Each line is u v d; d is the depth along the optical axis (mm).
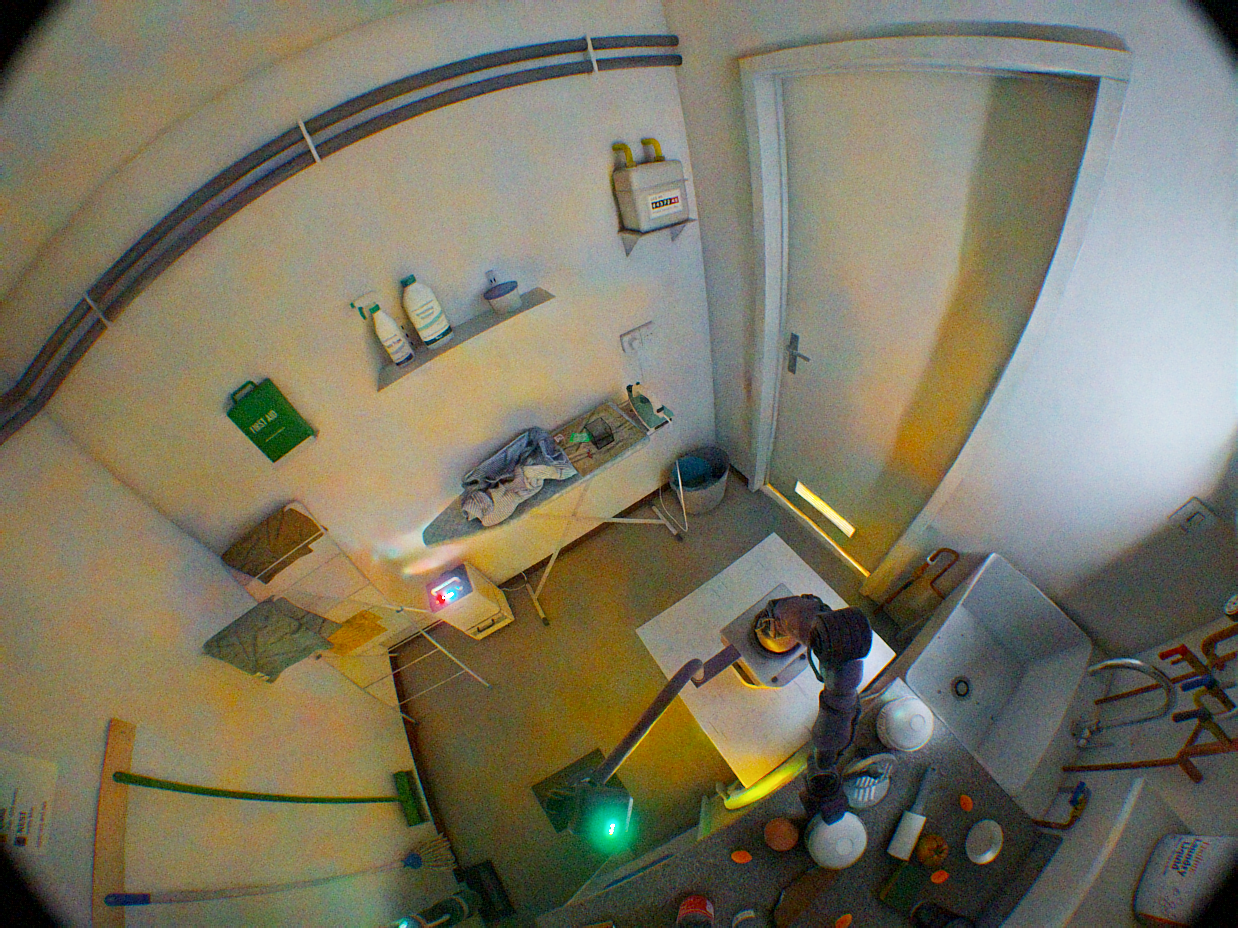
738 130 873
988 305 631
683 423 2031
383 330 884
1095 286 330
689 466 2103
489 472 1412
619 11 656
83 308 319
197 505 832
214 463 822
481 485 1339
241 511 961
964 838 353
